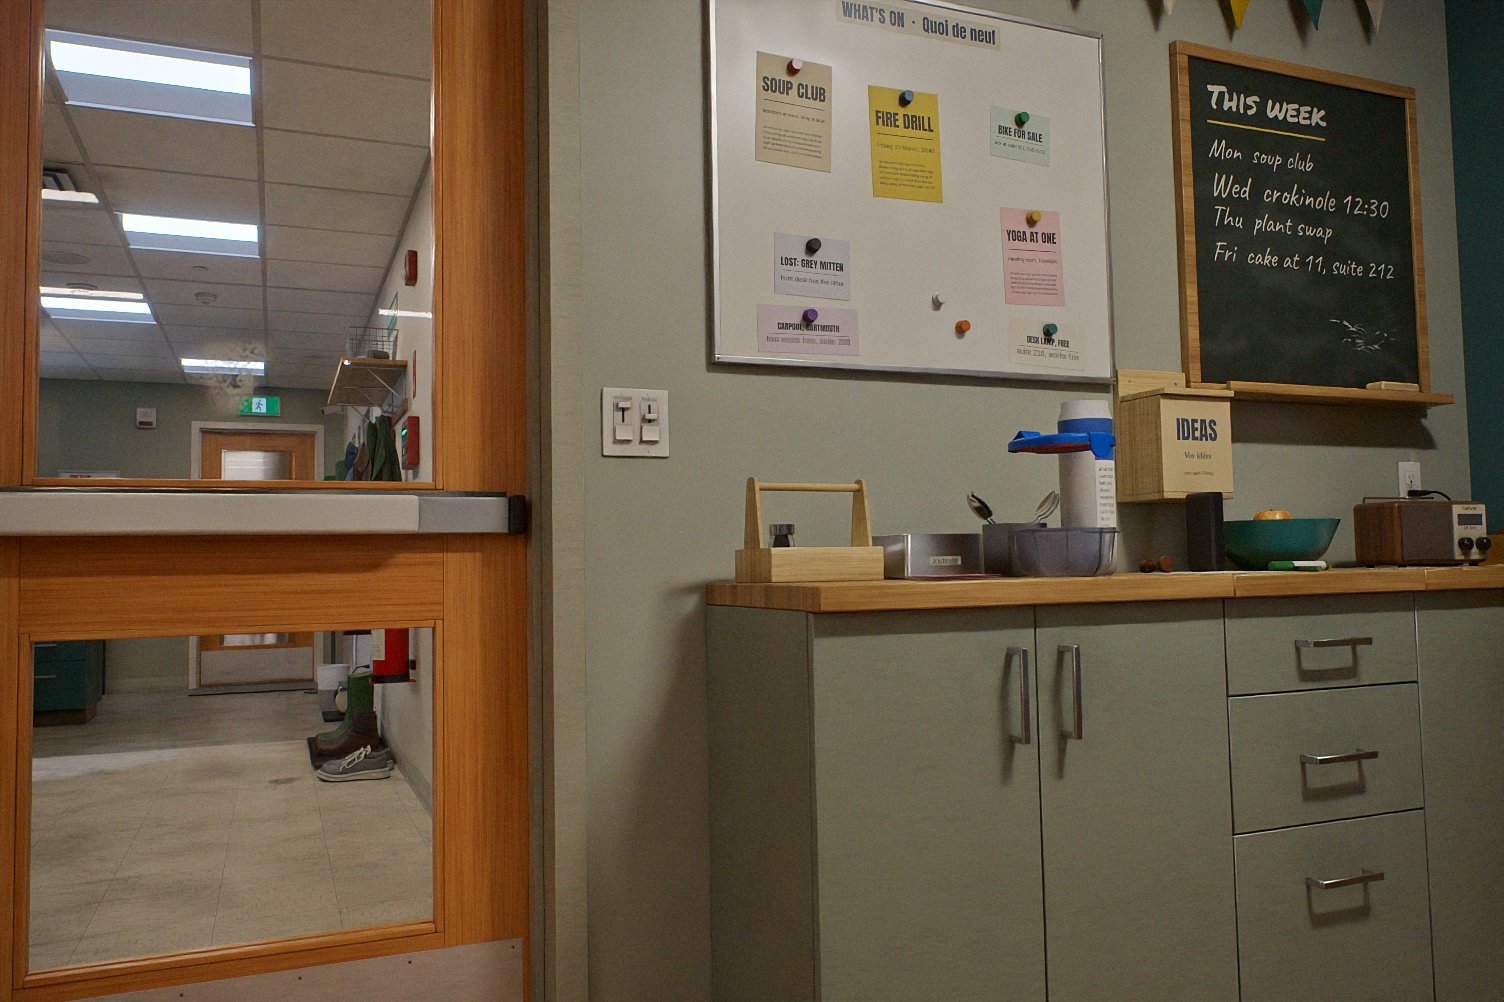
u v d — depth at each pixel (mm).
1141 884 1767
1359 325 2597
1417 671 2030
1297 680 1916
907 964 1604
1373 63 2691
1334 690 1947
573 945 1837
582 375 1899
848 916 1574
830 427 2084
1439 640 2053
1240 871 1844
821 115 2095
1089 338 2301
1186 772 1814
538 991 1888
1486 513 2696
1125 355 2355
